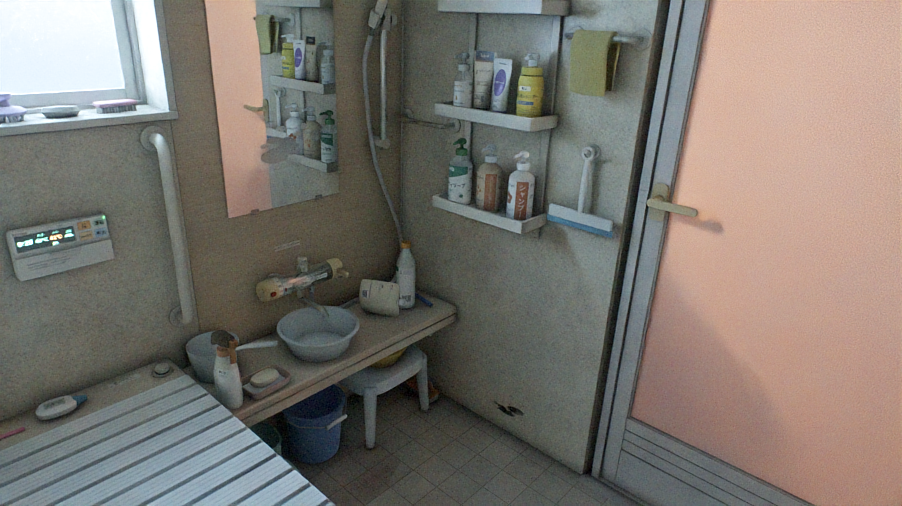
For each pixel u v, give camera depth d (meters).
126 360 1.597
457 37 1.845
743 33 1.338
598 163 1.624
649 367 1.728
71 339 1.475
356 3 1.826
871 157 1.235
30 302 1.382
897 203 1.225
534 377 1.994
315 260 1.995
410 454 2.024
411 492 1.864
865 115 1.223
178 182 1.567
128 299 1.554
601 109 1.577
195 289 1.691
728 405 1.592
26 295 1.372
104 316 1.520
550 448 2.029
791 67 1.291
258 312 1.879
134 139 1.453
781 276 1.416
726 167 1.437
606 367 1.846
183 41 1.474
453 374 2.281
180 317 1.646
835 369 1.387
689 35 1.406
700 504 1.716
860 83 1.215
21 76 1.365
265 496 1.199
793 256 1.386
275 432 1.942
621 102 1.534
